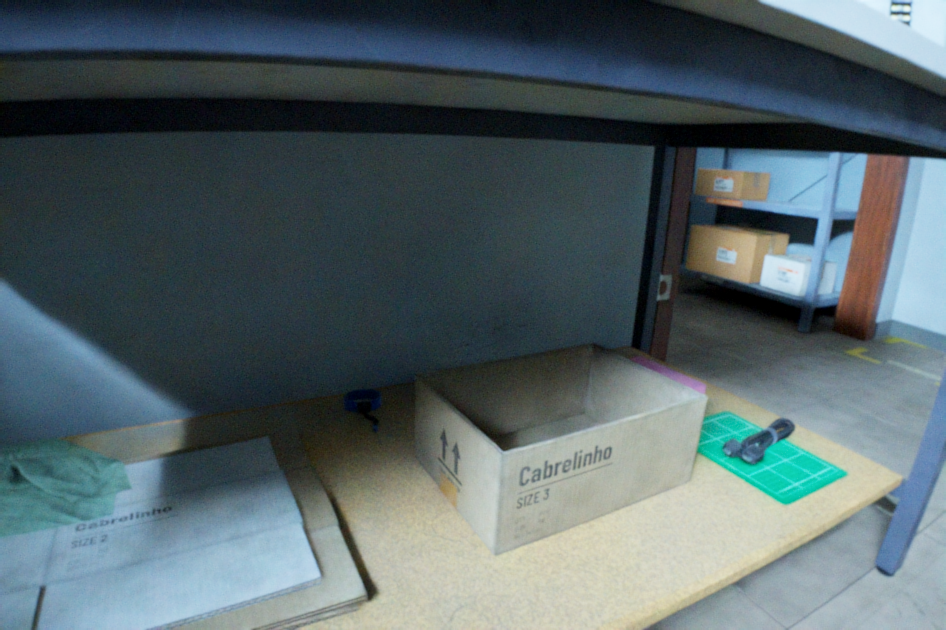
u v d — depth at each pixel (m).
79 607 0.473
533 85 0.619
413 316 1.084
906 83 0.390
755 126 0.920
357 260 1.000
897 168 1.717
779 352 1.793
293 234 0.937
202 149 0.835
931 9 0.439
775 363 1.690
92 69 0.471
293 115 0.806
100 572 0.520
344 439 0.849
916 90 0.400
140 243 0.838
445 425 0.678
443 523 0.655
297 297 0.974
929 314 1.854
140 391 0.906
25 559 0.526
